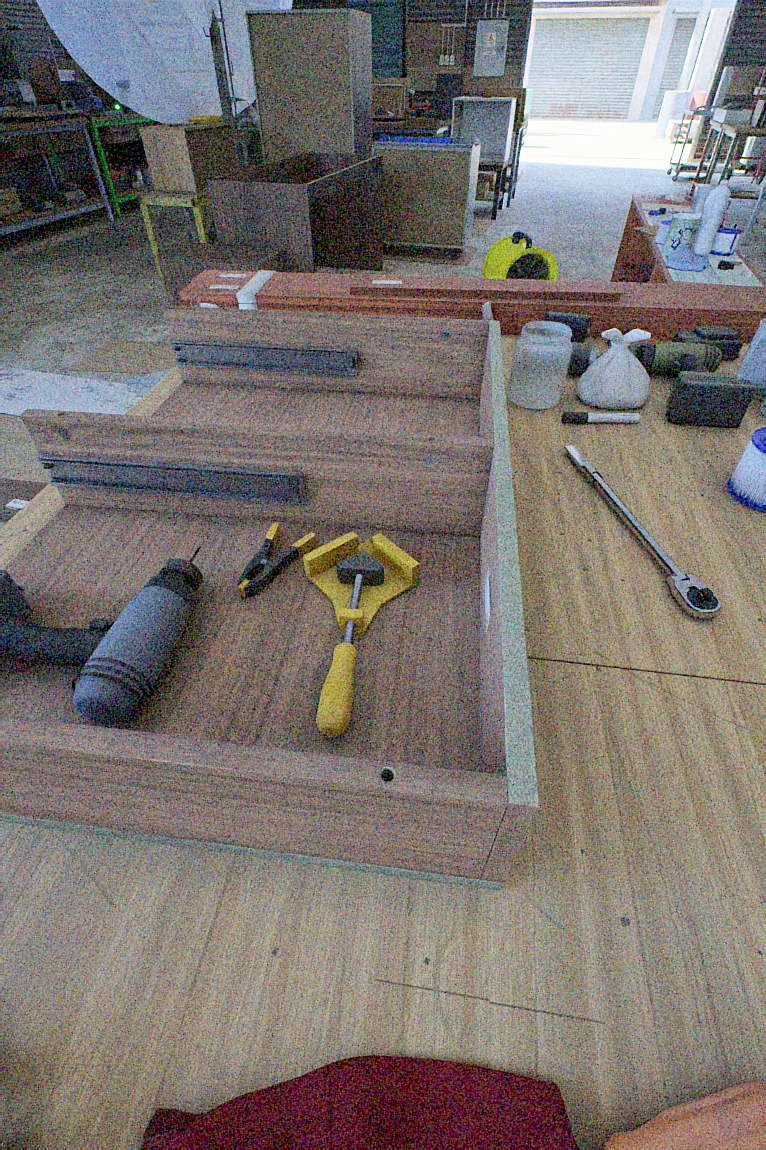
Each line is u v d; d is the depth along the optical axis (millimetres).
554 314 1201
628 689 546
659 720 520
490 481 611
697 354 1069
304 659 550
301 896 407
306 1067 337
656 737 506
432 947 384
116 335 3265
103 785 364
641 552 702
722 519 755
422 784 315
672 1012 358
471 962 378
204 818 383
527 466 855
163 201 3800
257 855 425
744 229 5582
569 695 540
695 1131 297
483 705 479
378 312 1277
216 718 499
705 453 887
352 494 673
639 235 3538
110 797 377
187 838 417
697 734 509
